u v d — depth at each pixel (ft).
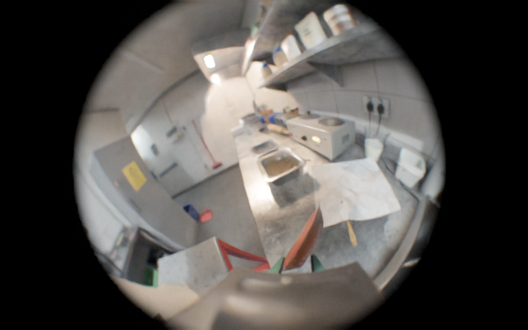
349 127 1.079
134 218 1.465
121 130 1.699
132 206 1.372
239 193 5.955
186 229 3.559
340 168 1.105
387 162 0.682
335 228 0.620
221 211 5.203
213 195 6.609
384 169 0.665
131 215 1.379
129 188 1.475
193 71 4.073
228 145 7.733
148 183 2.521
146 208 1.969
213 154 7.715
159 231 2.043
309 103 2.304
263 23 0.517
